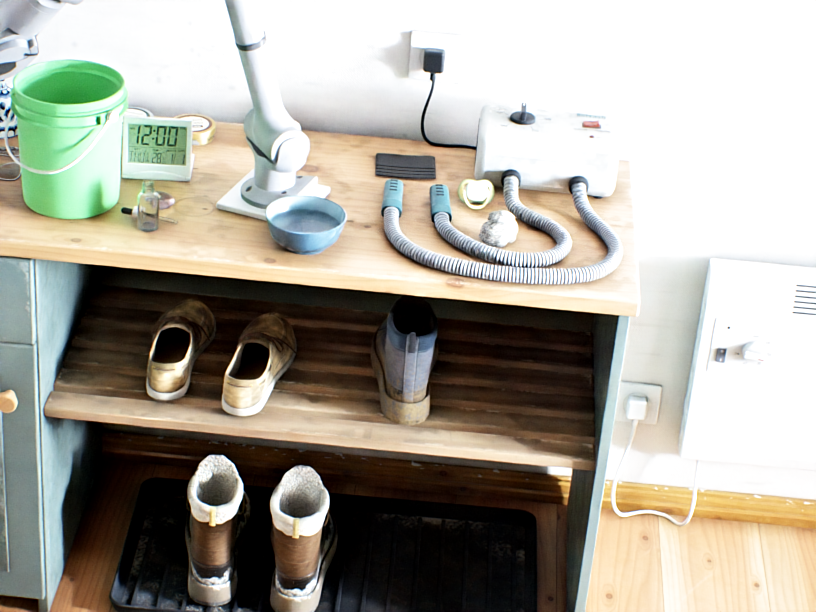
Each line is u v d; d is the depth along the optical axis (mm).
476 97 3287
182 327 3212
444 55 3219
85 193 2968
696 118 3277
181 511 3576
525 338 3394
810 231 3370
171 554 3465
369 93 3298
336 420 3135
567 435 3146
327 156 3237
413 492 3690
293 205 2996
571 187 3149
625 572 3522
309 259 2933
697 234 3389
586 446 3120
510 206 3089
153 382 3131
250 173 3140
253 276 2918
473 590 3442
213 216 3029
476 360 3333
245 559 3468
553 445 3116
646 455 3635
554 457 3088
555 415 3212
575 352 3366
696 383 3449
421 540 3557
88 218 2996
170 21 3257
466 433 3129
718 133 3288
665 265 3425
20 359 3028
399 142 3301
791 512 3663
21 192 3054
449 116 3309
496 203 3133
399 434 3113
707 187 3342
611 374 2984
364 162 3227
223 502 3388
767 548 3613
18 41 2791
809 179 3319
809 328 3375
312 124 3336
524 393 3242
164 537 3511
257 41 2901
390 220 3010
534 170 3138
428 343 3072
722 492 3659
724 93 3250
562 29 3213
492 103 3291
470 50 3244
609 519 3658
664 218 3378
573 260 2987
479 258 2972
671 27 3197
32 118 2904
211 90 3317
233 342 3317
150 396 3152
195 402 3166
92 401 3133
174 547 3483
